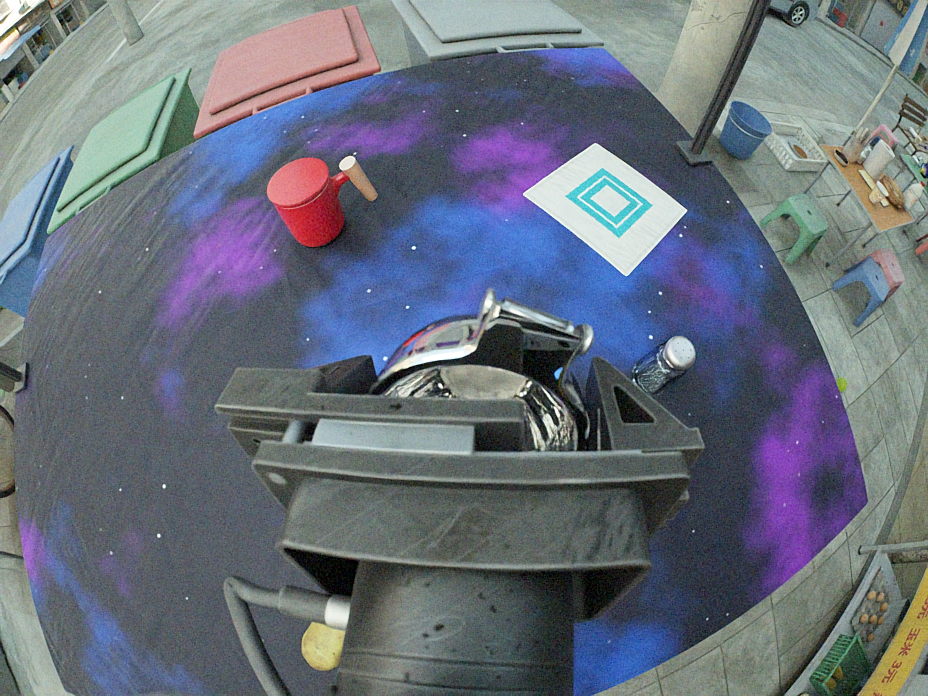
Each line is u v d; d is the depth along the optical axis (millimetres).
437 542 77
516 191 601
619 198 592
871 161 1153
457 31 818
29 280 829
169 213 634
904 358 1343
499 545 76
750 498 424
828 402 459
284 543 77
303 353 518
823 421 450
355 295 545
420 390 174
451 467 87
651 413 124
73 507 435
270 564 422
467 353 118
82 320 562
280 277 562
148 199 659
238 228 602
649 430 119
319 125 686
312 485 88
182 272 579
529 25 830
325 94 728
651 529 97
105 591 388
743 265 548
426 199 600
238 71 826
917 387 1270
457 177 615
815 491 414
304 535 79
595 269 548
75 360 532
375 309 536
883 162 1072
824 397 463
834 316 1456
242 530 437
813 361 485
